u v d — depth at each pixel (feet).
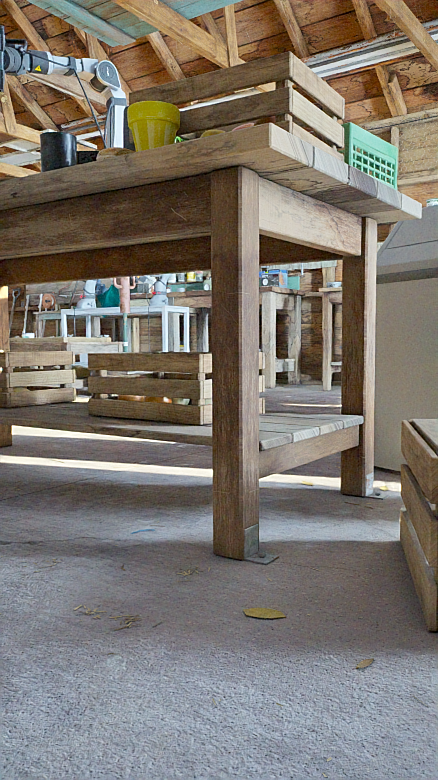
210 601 3.479
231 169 3.948
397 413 6.656
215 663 2.815
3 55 5.552
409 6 16.120
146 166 4.068
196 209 4.172
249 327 4.065
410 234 6.772
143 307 19.364
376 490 6.035
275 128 3.607
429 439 3.507
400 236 6.883
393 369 6.675
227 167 3.993
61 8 13.141
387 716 2.423
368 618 3.263
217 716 2.423
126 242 6.980
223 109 4.231
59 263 7.774
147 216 4.402
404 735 2.309
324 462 7.433
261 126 3.596
